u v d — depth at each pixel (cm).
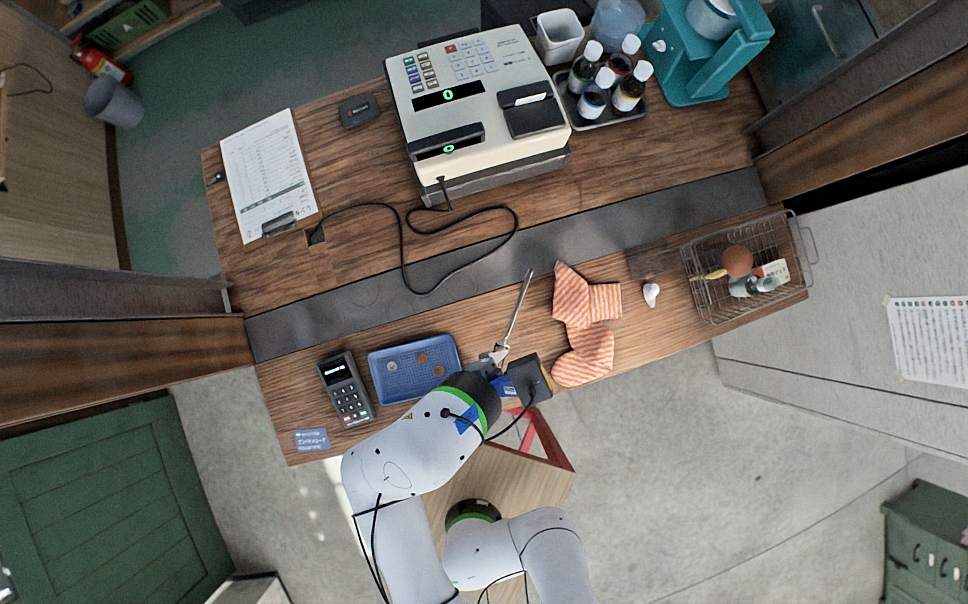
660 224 97.0
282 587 180.6
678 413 185.5
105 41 174.3
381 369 95.8
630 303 96.5
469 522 95.6
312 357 96.2
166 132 189.0
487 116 79.1
